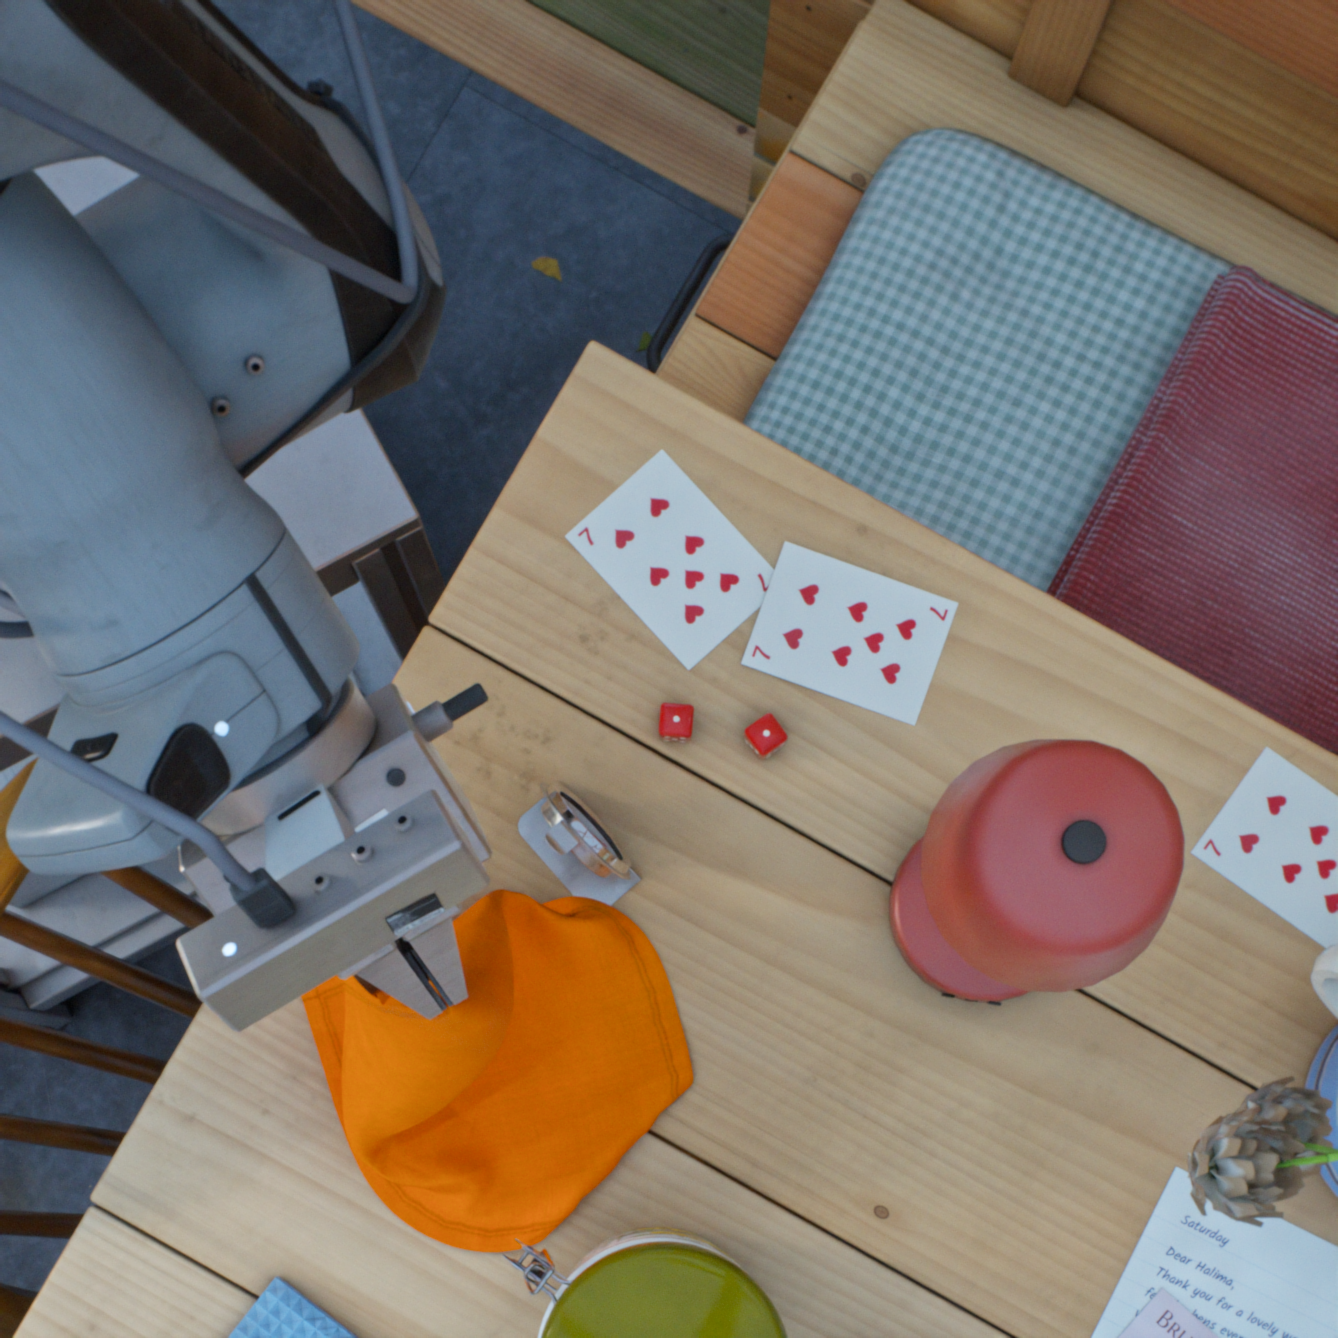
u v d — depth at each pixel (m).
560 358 1.686
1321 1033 0.916
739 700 0.921
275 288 0.610
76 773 0.525
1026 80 1.229
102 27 0.471
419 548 0.978
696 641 0.921
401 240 0.615
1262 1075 0.915
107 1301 0.910
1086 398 1.186
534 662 0.921
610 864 0.869
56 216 0.546
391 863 0.562
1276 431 1.161
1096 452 1.185
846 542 0.924
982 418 1.186
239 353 0.623
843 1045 0.915
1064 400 1.186
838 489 0.924
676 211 1.691
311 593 0.611
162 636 0.580
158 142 0.515
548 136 1.693
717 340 1.231
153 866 1.519
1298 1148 0.725
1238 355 1.159
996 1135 0.914
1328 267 1.234
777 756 0.920
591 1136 0.905
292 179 0.561
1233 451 1.162
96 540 0.565
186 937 0.572
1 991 1.479
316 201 0.576
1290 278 1.234
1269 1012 0.916
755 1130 0.914
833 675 0.920
